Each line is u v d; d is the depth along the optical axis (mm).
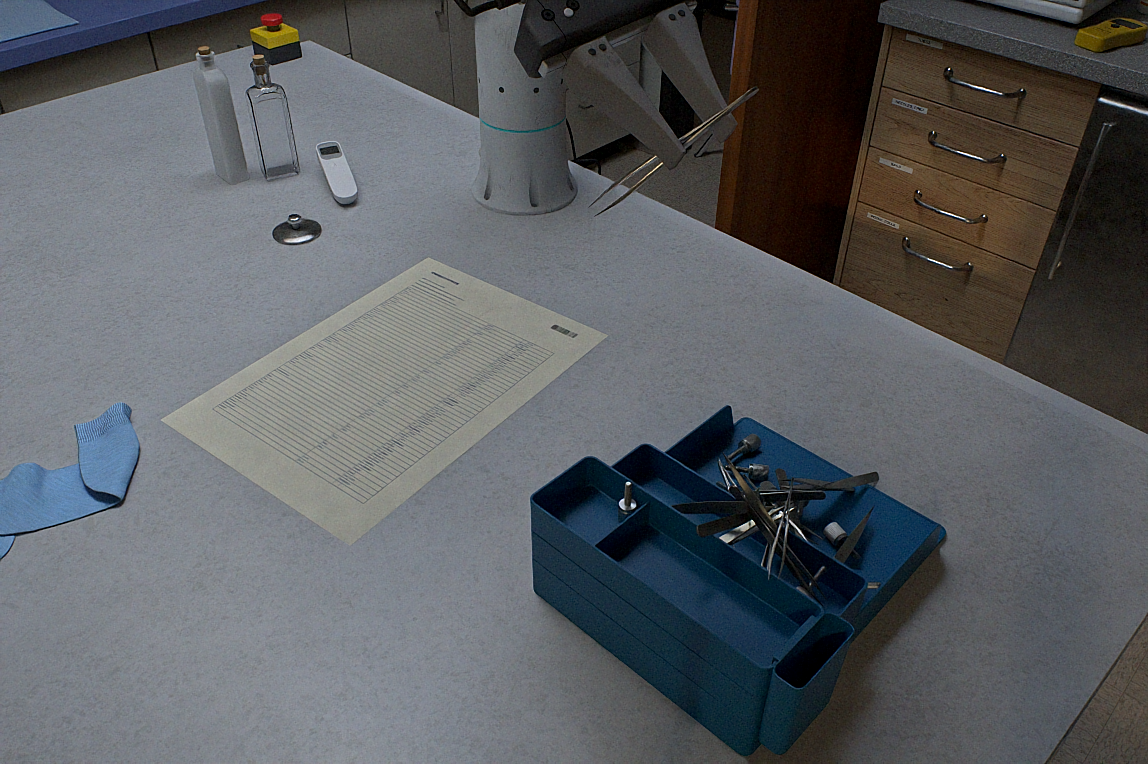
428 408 1049
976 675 788
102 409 1044
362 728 747
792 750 735
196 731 743
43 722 747
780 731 681
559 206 1398
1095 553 892
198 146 1560
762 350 1136
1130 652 1820
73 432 1014
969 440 1015
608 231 1351
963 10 1971
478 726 750
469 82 2736
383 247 1313
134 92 1738
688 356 1126
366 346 1136
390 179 1471
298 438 1009
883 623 829
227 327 1165
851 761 728
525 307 1202
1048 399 1074
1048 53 1812
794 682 719
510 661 797
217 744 735
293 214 1330
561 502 826
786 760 729
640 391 1075
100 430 999
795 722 675
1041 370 2126
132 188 1445
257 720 752
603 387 1080
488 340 1147
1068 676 787
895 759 730
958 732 747
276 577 864
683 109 3361
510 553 889
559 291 1231
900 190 2214
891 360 1123
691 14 575
